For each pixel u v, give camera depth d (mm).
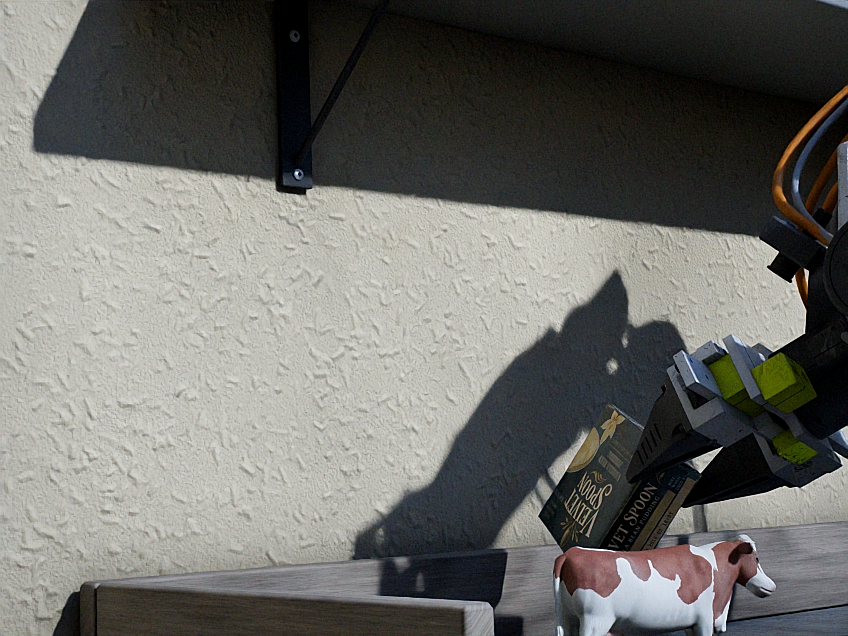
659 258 1225
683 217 1249
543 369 1129
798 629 1135
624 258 1198
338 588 959
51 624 859
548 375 1131
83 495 879
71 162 895
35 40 888
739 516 1258
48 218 882
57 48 896
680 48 1177
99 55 914
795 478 938
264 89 990
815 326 880
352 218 1026
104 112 912
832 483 1345
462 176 1095
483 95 1117
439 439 1057
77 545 874
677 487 904
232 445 947
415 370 1049
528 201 1136
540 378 1126
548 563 1079
